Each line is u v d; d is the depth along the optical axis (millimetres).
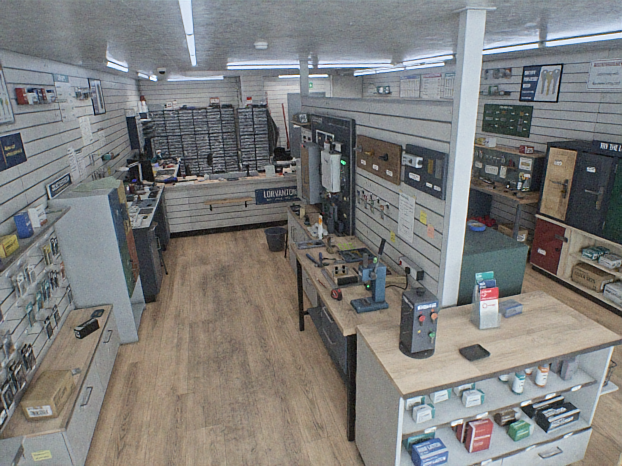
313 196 4237
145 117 8127
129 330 3524
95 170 4480
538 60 4671
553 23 2234
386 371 1762
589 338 1916
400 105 2487
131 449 2471
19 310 2391
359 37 2741
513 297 2320
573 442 2110
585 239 4178
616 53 3759
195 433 2586
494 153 5342
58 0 1375
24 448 2043
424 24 2230
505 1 1642
